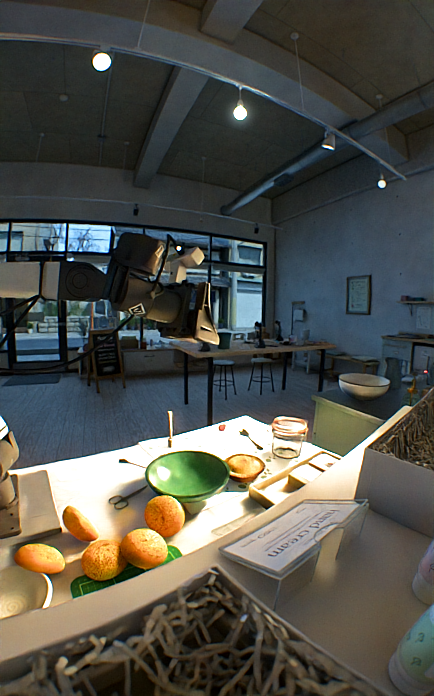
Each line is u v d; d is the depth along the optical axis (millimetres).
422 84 1822
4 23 887
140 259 369
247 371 4946
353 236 4047
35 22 975
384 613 110
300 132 3220
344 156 3696
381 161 2200
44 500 418
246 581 151
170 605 87
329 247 4548
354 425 876
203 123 3122
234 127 3214
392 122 1977
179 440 764
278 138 3428
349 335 4274
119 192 4333
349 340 4277
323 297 4774
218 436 801
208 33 1422
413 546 162
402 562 149
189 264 450
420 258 3053
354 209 3957
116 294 375
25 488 439
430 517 169
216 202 5224
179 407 2997
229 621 84
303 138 3362
